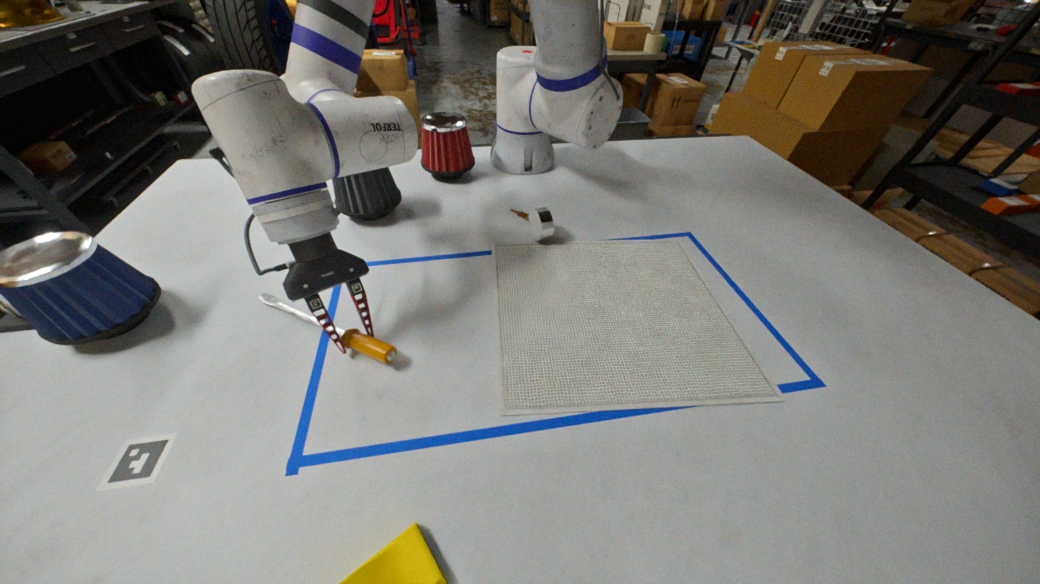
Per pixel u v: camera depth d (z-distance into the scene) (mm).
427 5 6897
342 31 518
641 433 495
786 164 1121
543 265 737
